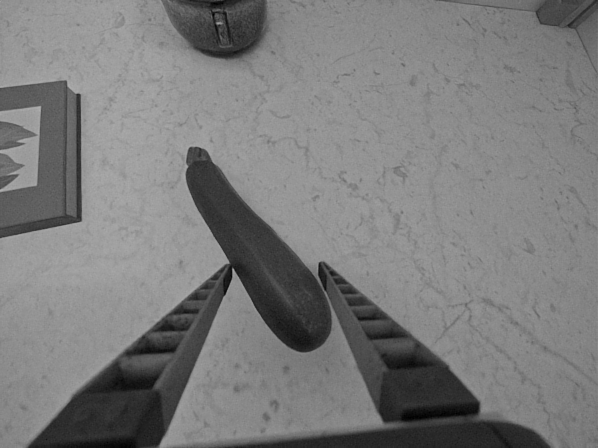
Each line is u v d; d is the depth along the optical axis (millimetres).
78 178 214
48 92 219
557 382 198
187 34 244
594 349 209
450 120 273
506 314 212
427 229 230
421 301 209
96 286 191
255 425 172
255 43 284
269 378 182
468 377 194
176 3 217
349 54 291
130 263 198
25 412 164
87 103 240
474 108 282
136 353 84
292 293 151
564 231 242
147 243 204
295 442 51
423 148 258
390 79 285
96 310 186
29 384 168
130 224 208
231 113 251
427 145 260
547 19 334
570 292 223
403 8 326
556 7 320
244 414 174
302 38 293
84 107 238
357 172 242
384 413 72
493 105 286
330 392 182
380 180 242
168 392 71
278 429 173
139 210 212
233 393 177
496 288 218
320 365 187
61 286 189
